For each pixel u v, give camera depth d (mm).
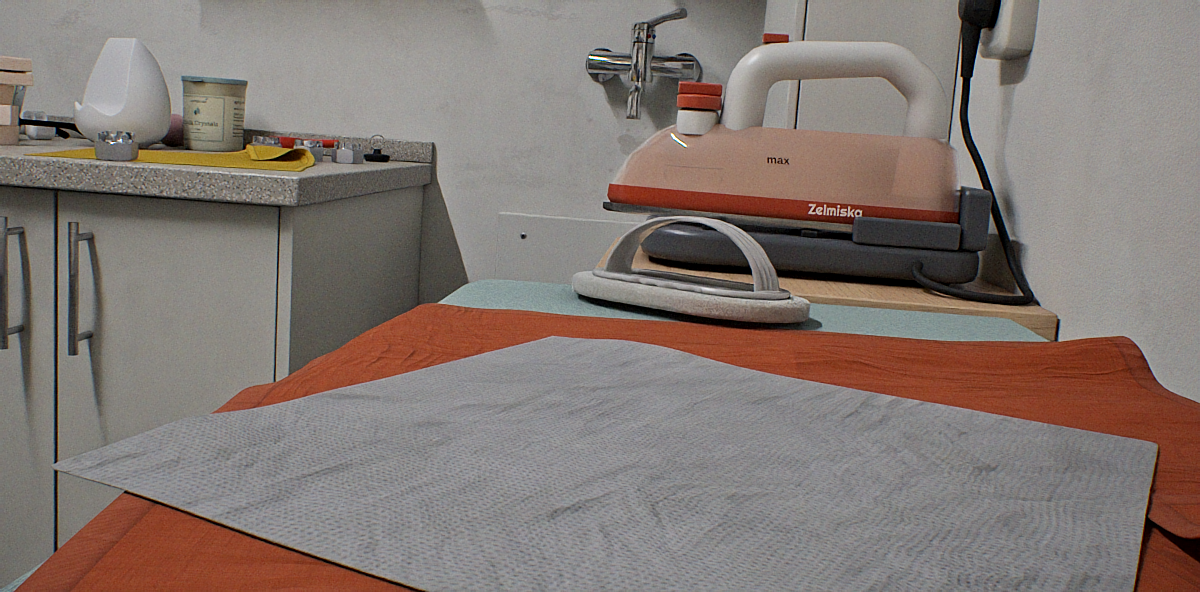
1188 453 380
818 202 809
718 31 1926
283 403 363
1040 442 378
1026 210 803
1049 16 785
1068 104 731
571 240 1987
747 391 426
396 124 2003
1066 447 373
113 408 1404
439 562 241
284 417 347
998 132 891
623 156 1970
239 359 1379
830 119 1061
